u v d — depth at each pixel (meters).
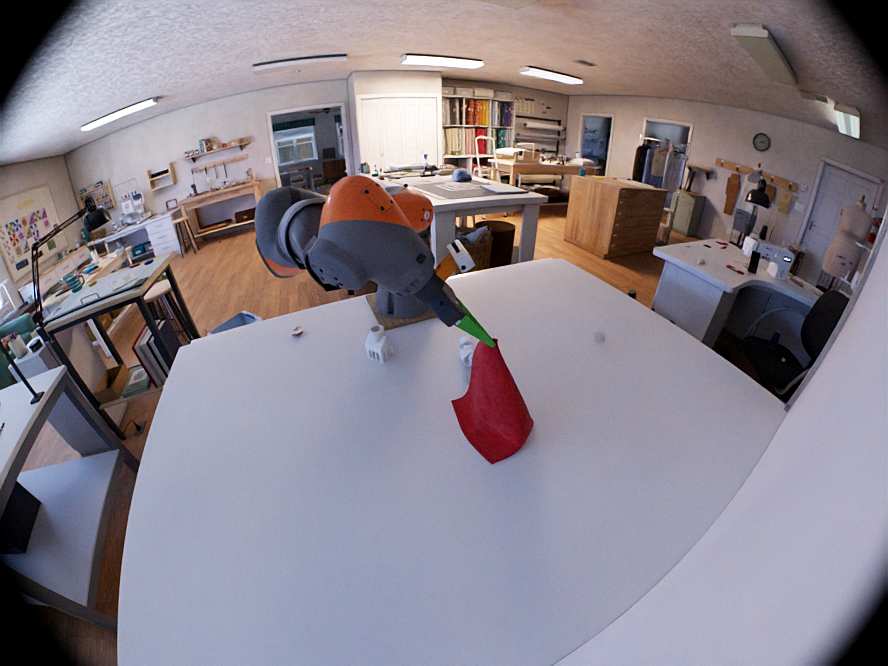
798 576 0.089
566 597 0.426
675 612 0.214
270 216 0.647
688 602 0.212
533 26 2.281
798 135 2.579
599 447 0.692
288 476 0.626
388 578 0.465
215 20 1.330
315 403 0.815
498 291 1.336
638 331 1.089
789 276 1.626
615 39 2.241
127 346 2.157
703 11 1.151
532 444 0.711
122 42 0.979
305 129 8.356
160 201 4.159
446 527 0.551
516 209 2.110
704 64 2.151
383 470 0.656
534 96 6.220
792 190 3.007
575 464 0.658
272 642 0.340
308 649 0.342
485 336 0.609
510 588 0.449
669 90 3.805
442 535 0.537
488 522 0.558
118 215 3.802
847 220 1.717
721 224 4.407
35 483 0.723
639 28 1.816
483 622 0.402
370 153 5.040
